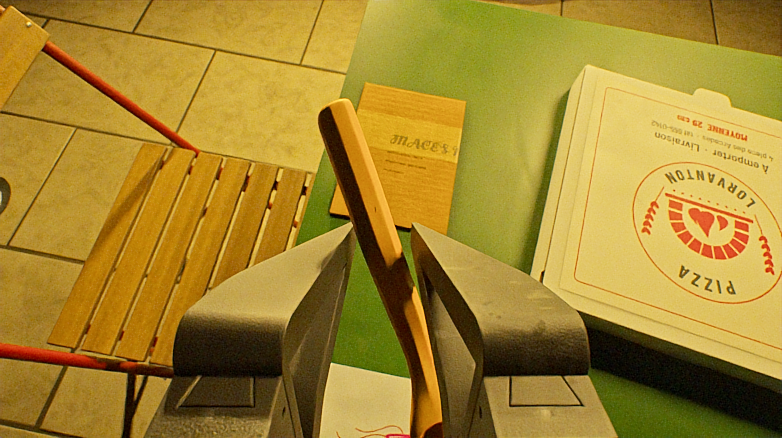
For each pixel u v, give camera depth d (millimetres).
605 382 382
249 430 63
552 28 550
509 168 464
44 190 1182
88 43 1393
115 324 612
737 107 515
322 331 113
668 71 532
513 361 71
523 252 426
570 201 407
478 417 75
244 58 1405
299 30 1465
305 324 85
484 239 430
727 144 443
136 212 683
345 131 115
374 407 363
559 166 445
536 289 85
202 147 1263
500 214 441
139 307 623
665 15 1594
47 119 1272
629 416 372
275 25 1468
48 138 1247
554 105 501
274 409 66
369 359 378
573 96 486
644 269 383
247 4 1499
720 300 375
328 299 120
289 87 1369
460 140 475
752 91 527
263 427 64
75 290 627
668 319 366
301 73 1394
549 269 378
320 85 1379
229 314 73
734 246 397
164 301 628
